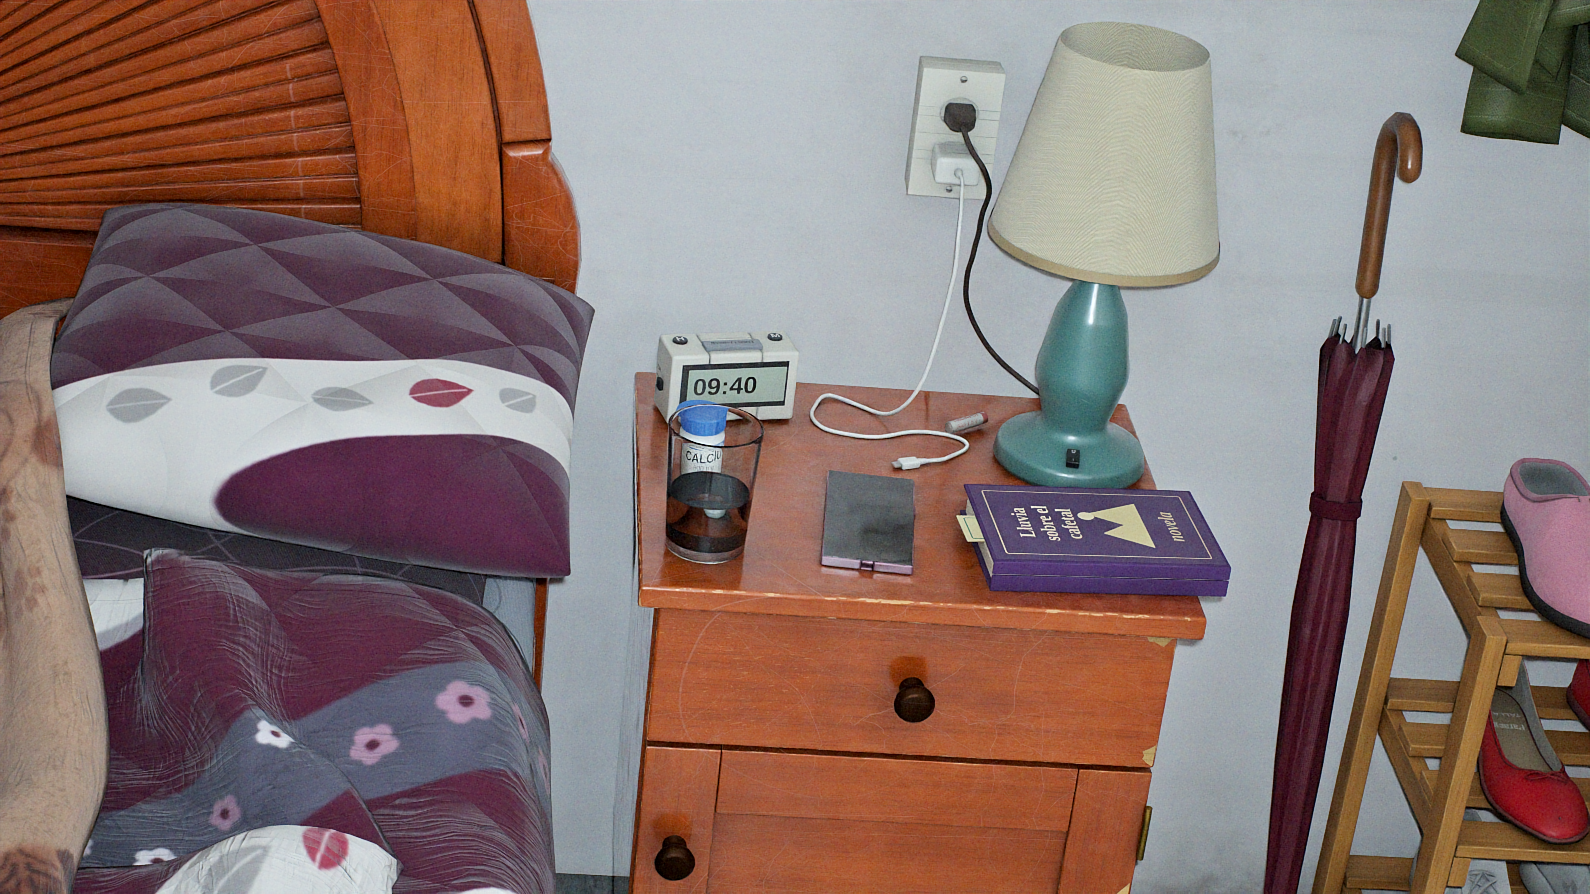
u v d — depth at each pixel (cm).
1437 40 242.4
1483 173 248.2
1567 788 247.5
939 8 238.6
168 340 209.2
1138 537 223.8
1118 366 234.0
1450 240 250.9
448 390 211.5
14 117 234.3
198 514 205.2
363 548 207.0
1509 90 237.8
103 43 232.0
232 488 204.0
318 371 209.8
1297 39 241.7
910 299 250.5
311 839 176.8
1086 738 224.4
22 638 191.4
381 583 207.4
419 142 235.6
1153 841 278.2
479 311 223.3
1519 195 249.4
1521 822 245.1
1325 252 250.8
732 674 219.9
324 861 175.7
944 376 254.1
